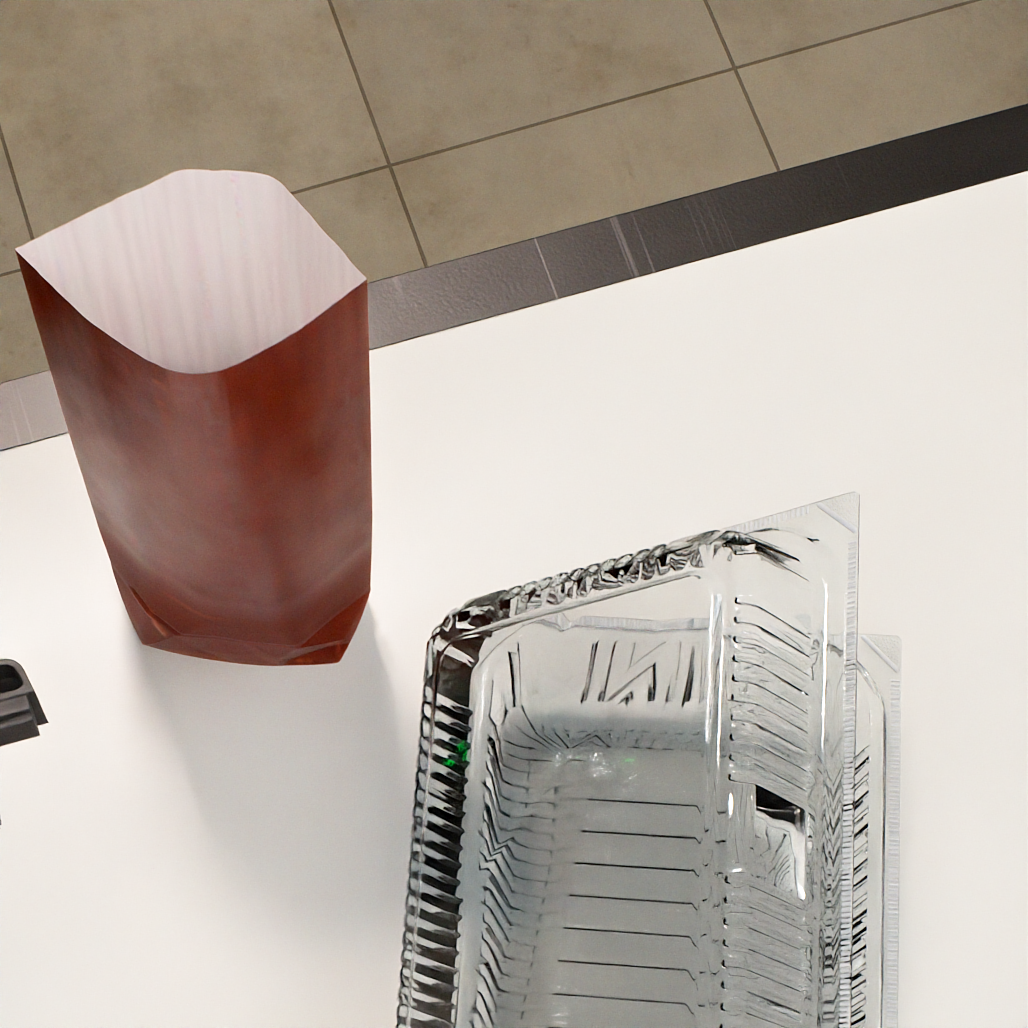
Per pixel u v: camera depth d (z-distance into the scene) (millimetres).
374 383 767
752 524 612
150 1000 702
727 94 1798
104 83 1833
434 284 781
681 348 765
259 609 676
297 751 726
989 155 786
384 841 714
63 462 763
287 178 1795
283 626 690
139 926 710
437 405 763
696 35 1817
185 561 656
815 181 786
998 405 752
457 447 757
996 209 776
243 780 723
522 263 782
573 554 743
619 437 755
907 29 1809
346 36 1835
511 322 771
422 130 1802
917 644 726
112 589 747
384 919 706
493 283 780
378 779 721
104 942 709
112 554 712
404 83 1817
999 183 779
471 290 780
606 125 1795
